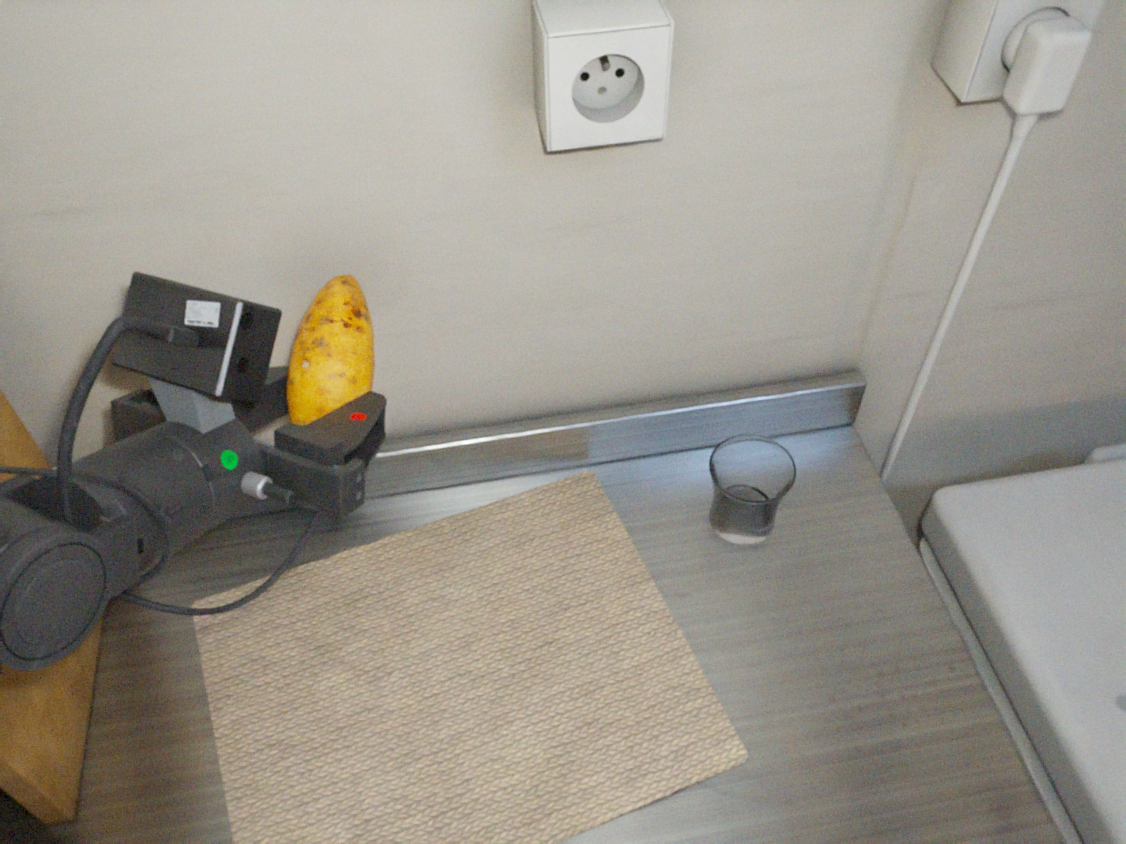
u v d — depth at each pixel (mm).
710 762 617
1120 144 654
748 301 701
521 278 646
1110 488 769
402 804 602
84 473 418
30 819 602
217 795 610
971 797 603
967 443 888
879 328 748
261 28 492
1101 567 722
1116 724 643
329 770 617
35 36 475
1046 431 897
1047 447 917
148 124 519
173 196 554
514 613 688
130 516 420
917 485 925
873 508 747
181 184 549
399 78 526
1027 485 772
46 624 384
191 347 446
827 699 647
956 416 853
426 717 639
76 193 542
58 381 639
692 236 646
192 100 514
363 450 547
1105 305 777
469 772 615
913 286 720
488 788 608
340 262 609
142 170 538
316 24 496
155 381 459
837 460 779
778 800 604
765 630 681
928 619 684
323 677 658
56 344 617
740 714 641
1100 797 617
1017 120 551
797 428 793
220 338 440
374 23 501
